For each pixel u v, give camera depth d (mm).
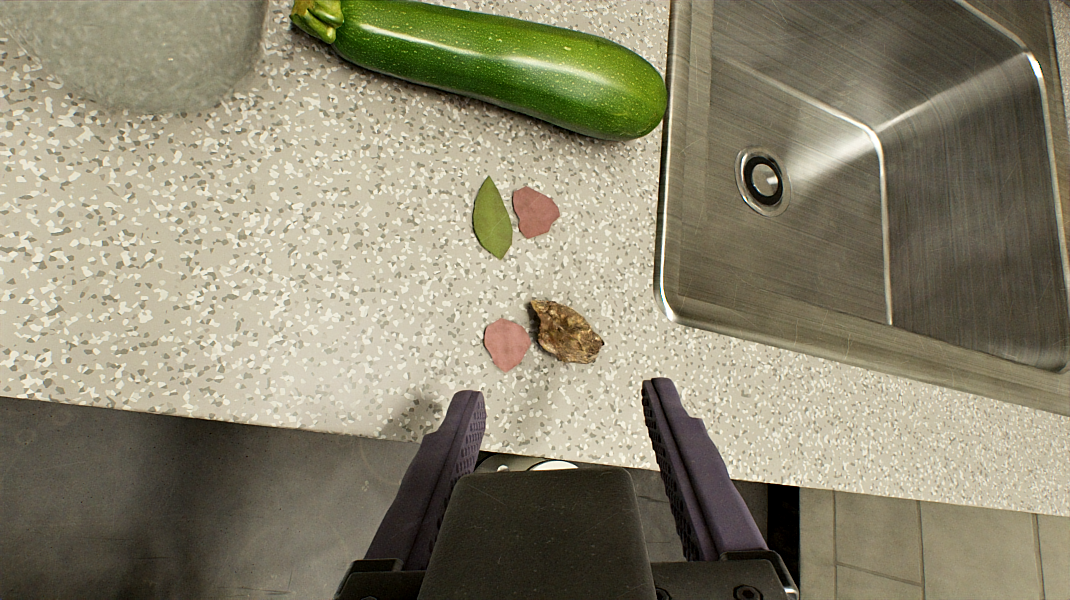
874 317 677
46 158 221
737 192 618
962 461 426
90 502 917
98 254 222
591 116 292
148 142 237
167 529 953
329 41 255
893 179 722
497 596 68
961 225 637
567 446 292
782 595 90
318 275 256
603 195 330
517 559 74
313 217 259
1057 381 499
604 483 89
